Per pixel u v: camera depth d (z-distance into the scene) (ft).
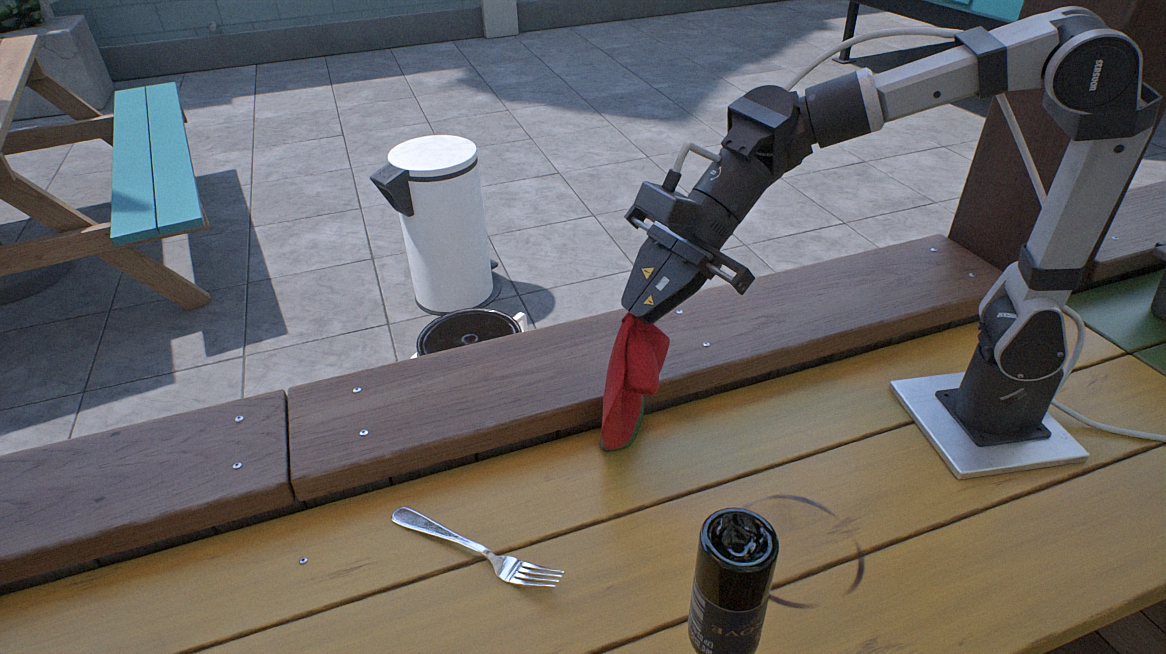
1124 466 2.522
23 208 7.566
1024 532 2.309
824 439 2.666
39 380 7.945
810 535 2.322
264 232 10.602
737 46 17.848
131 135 9.868
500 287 9.184
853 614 2.095
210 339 8.481
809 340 2.893
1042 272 2.219
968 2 12.513
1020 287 2.339
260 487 2.339
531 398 2.652
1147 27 2.586
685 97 14.909
